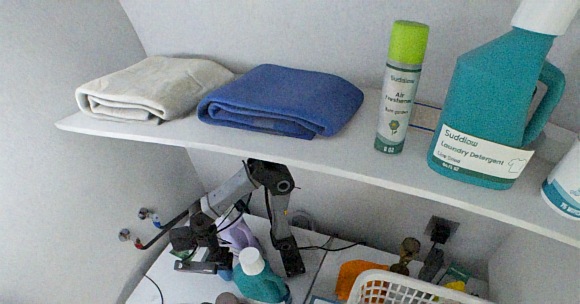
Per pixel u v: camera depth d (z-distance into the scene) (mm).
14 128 490
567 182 354
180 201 1112
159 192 976
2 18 460
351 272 952
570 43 409
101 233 765
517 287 735
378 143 438
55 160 566
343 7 487
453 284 777
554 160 482
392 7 462
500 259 905
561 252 560
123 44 626
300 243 1031
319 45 576
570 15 218
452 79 322
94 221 727
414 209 941
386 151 441
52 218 597
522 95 277
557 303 530
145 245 928
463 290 766
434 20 458
